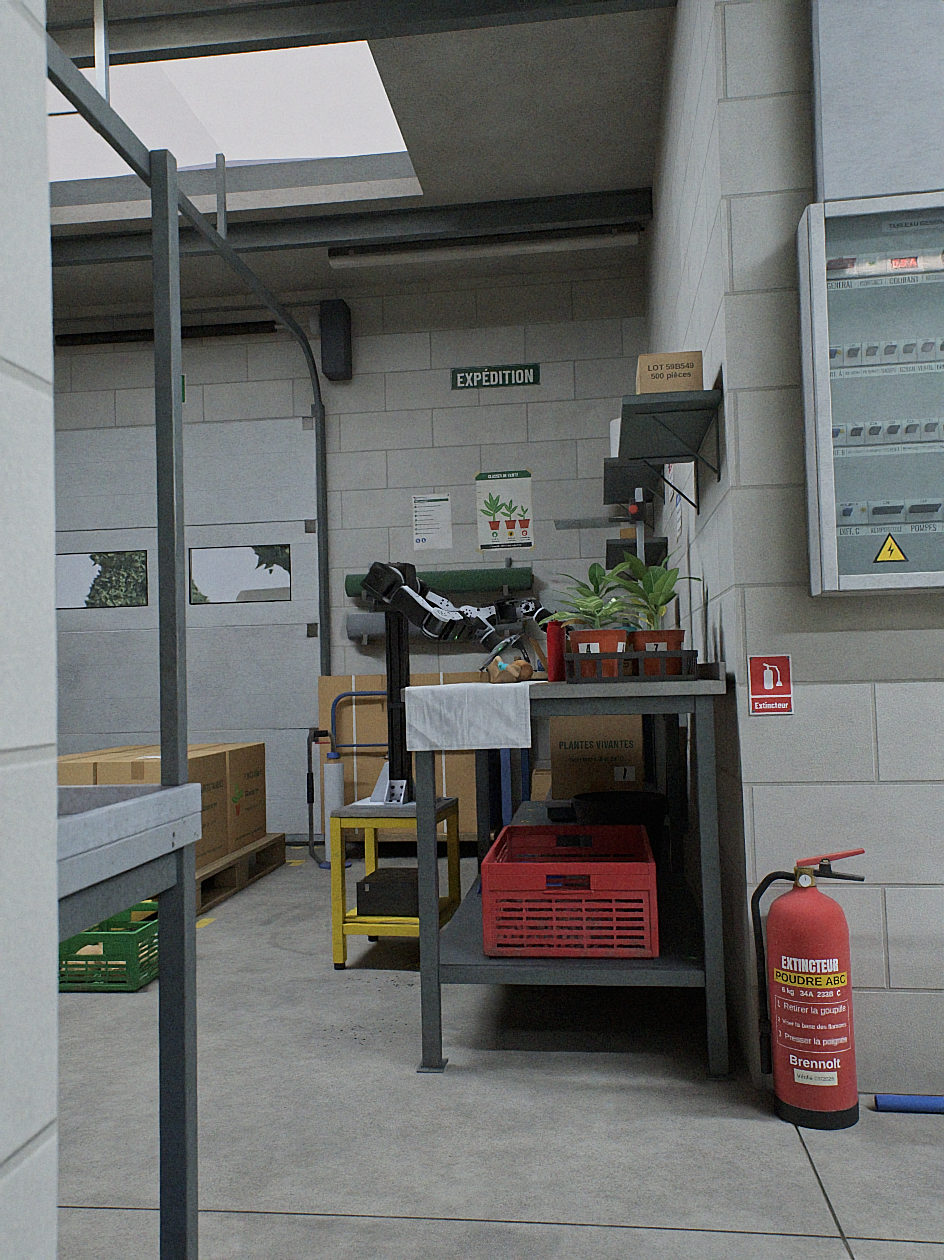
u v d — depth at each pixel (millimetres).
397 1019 2681
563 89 3828
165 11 3335
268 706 5550
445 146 4209
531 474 5512
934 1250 1585
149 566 5668
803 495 2212
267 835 4935
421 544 5569
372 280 5592
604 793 3350
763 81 2259
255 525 5601
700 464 2859
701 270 2689
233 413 5738
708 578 2746
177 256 1138
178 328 1133
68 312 5886
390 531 5597
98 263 4989
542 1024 2613
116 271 5393
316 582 5545
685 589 3487
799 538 2209
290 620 5554
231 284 5601
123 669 5662
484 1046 2471
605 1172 1843
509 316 5562
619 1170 1849
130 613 5670
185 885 1079
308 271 5448
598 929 2629
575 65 3682
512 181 4520
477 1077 2284
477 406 5564
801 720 2193
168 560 1105
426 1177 1842
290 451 5593
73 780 4008
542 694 2315
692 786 3478
